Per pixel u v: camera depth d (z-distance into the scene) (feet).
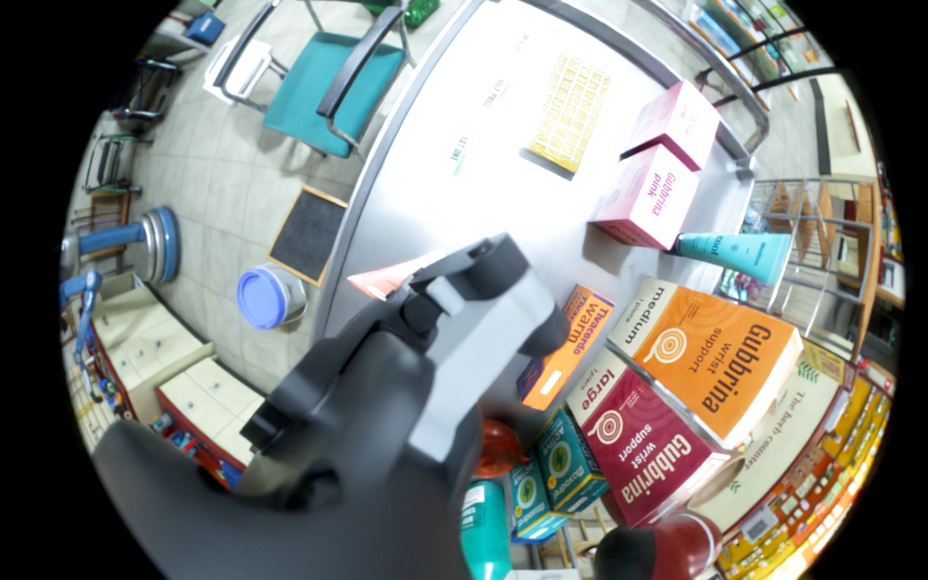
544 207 0.789
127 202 2.539
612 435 0.674
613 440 0.660
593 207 0.791
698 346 0.531
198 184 3.036
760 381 0.327
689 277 0.872
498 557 0.737
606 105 0.685
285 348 4.104
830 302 4.463
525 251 0.829
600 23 0.528
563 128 0.663
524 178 0.761
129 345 1.948
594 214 0.764
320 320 0.817
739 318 0.438
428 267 0.261
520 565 4.233
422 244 0.812
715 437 1.884
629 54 0.605
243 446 2.942
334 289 0.835
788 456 2.359
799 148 2.918
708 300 0.553
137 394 1.690
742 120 2.960
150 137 2.250
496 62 0.640
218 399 3.286
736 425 0.338
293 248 2.835
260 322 3.088
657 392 0.625
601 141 0.725
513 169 0.752
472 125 0.707
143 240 2.359
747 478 3.114
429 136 0.712
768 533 2.861
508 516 1.285
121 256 3.071
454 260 0.175
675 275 0.868
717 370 0.447
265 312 3.081
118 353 1.573
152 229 2.500
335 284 0.826
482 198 0.776
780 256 0.366
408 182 0.753
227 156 2.977
